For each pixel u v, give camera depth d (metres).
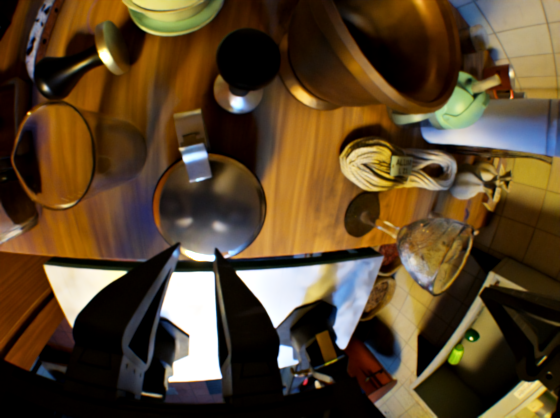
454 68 0.102
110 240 0.174
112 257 0.179
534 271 0.361
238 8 0.144
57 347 0.860
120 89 0.135
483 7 0.189
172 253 0.099
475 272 0.612
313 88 0.148
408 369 0.845
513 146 0.148
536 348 0.059
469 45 0.232
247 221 0.163
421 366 0.639
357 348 0.946
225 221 0.157
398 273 1.045
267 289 0.437
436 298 0.784
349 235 0.285
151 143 0.164
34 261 0.344
